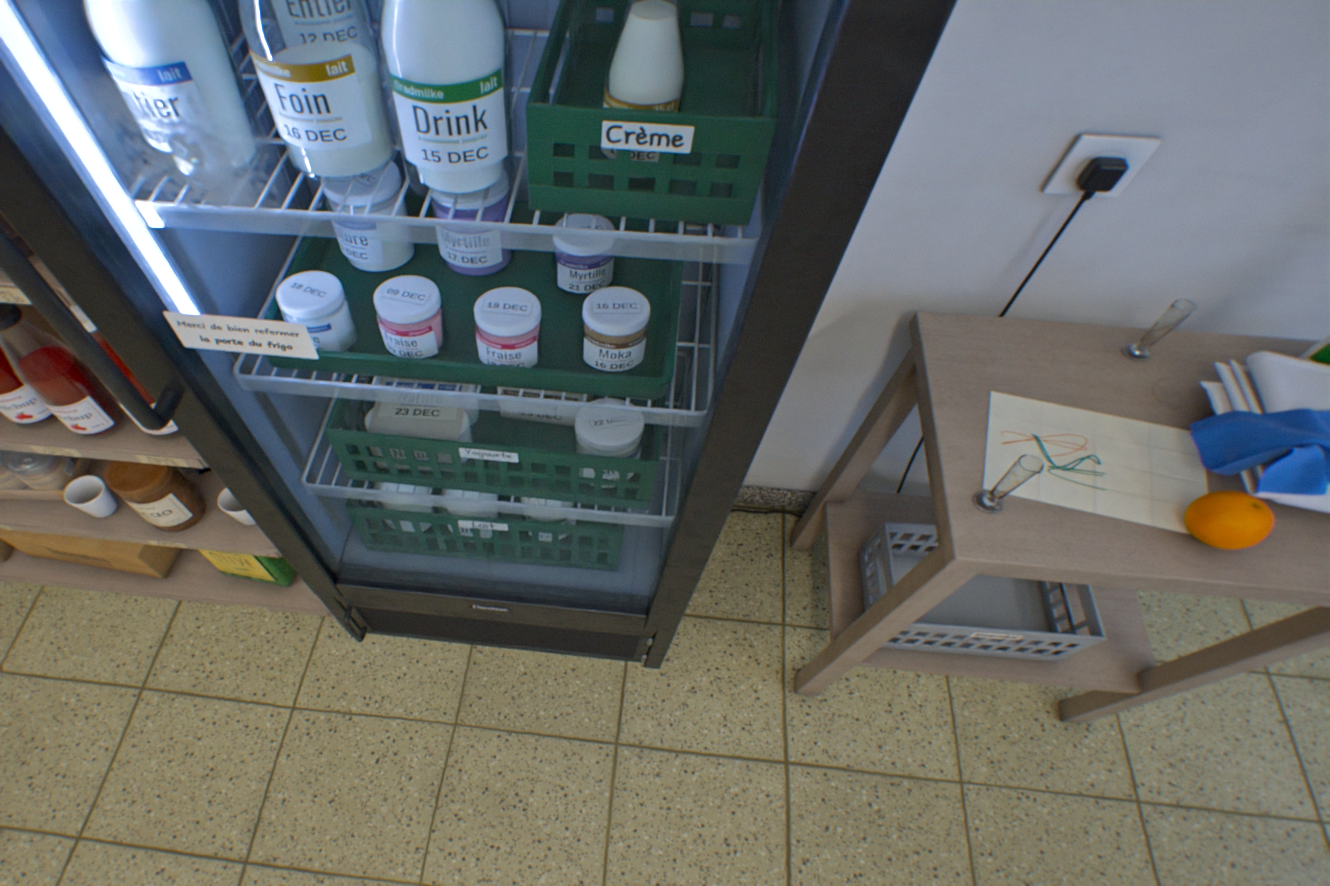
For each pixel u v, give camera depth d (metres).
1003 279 1.075
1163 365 0.998
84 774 1.427
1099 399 0.968
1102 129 0.863
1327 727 1.442
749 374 0.628
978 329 1.037
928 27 0.371
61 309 0.587
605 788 1.403
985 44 0.796
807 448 1.520
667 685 1.507
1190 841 1.339
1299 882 1.301
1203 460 0.869
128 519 1.277
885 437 1.251
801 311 0.556
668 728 1.461
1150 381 0.983
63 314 0.591
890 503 1.456
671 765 1.424
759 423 0.689
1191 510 0.840
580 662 1.535
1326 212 0.922
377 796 1.400
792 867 1.327
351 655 1.549
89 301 0.642
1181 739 1.435
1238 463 0.825
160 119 0.480
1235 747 1.425
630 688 1.505
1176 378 0.986
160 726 1.475
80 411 0.936
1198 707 1.467
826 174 0.451
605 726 1.465
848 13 0.370
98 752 1.449
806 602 1.599
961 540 0.861
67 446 0.988
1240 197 0.919
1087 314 1.115
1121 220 0.967
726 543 1.678
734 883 1.314
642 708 1.483
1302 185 0.895
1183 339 1.022
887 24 0.372
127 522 1.274
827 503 1.458
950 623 1.311
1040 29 0.777
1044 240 1.008
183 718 1.483
